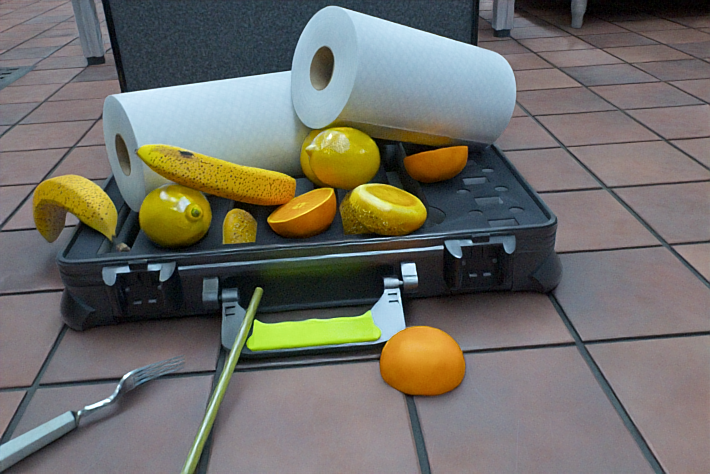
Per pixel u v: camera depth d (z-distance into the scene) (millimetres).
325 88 663
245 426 500
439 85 683
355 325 576
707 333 579
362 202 593
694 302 615
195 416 513
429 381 516
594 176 898
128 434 500
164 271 590
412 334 542
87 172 999
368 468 458
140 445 489
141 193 663
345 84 635
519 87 1295
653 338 577
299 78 704
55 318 647
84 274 599
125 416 517
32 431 482
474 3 853
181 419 511
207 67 869
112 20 837
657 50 1513
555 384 525
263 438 488
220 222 665
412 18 858
